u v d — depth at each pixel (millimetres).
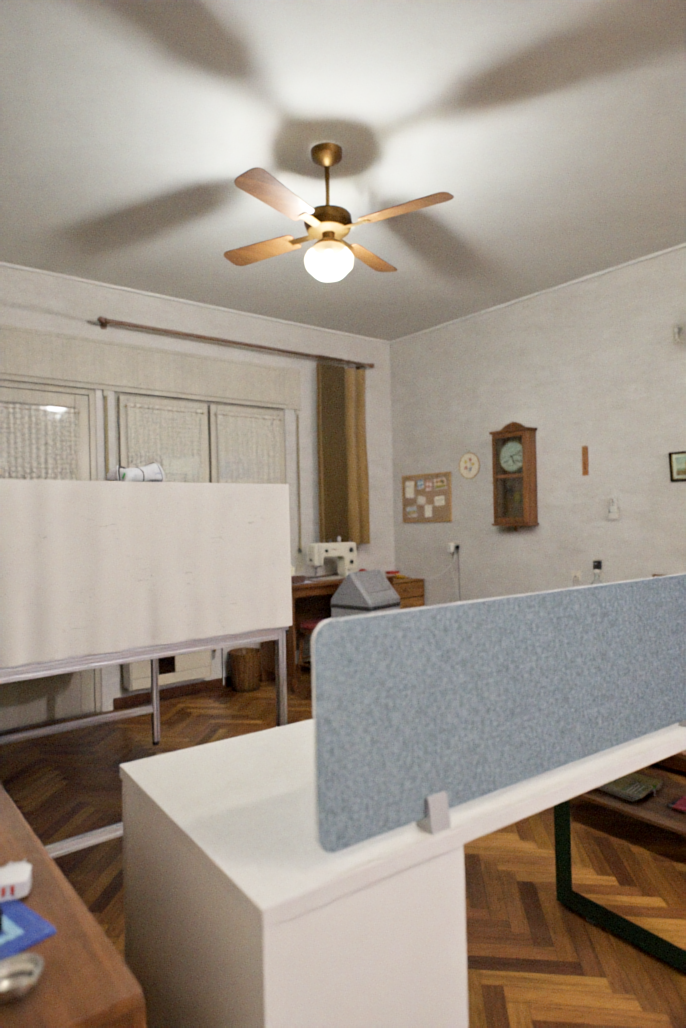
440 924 978
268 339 5074
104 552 2123
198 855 968
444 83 2381
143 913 1193
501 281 4404
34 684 3995
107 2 1985
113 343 4308
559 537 4545
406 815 971
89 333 4226
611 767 1227
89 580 2101
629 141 2784
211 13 2033
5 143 2700
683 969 1729
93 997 708
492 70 2319
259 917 810
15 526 1967
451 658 1029
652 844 2412
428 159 2880
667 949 1763
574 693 1208
